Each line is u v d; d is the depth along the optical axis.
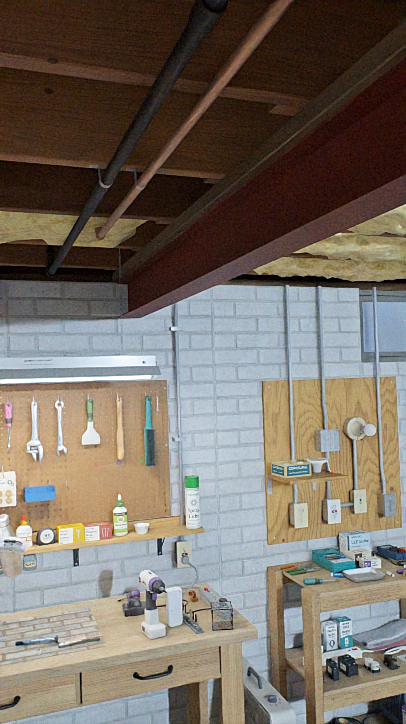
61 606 2.568
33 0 0.918
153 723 2.723
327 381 3.057
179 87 1.015
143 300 2.488
